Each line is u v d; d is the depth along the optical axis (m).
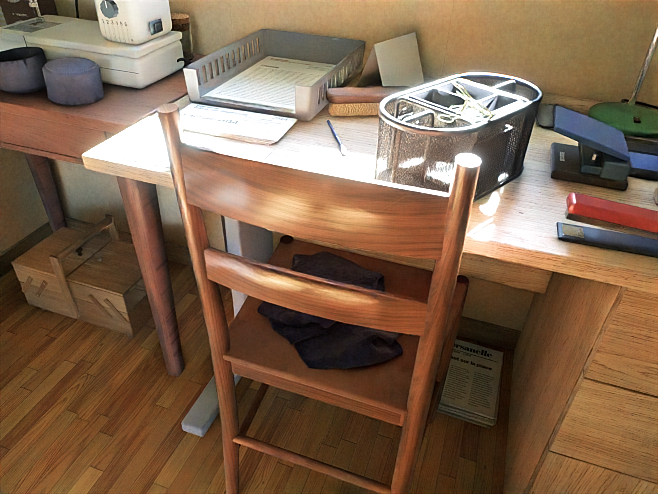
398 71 1.051
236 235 1.208
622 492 0.814
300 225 0.594
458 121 0.646
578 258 0.604
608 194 0.733
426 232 0.557
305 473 1.180
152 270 1.174
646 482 0.785
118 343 1.488
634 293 0.623
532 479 0.885
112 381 1.376
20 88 1.017
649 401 0.701
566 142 0.879
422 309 0.640
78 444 1.222
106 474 1.163
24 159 1.705
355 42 1.149
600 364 0.696
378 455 1.223
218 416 1.297
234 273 0.709
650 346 0.655
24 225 1.763
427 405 0.760
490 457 1.227
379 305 0.649
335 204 0.562
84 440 1.231
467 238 0.636
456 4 1.076
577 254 0.611
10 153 1.650
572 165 0.775
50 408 1.301
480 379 1.367
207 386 1.323
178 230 1.728
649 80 1.033
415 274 1.053
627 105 0.970
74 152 1.067
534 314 1.256
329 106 0.954
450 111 0.658
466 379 1.366
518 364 1.327
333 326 0.895
